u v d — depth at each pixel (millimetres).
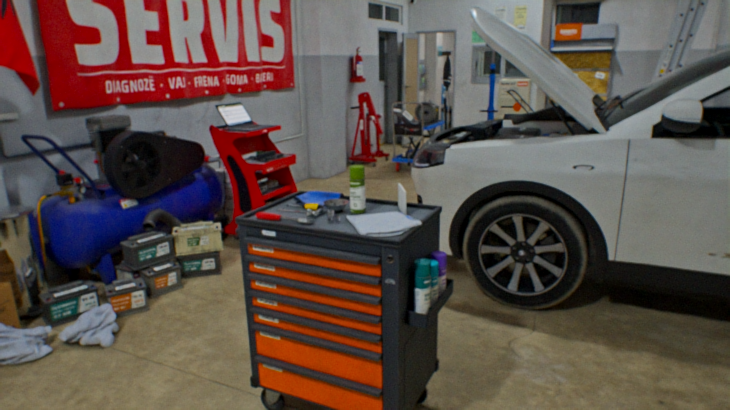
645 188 2750
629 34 9214
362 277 1839
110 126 3690
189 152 4136
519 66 3038
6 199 3409
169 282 3598
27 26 3526
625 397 2407
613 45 9293
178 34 4647
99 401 2452
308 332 2046
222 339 2979
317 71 6570
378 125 7726
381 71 10162
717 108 3977
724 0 4864
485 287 3314
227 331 3066
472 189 3179
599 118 3202
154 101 4498
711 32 8429
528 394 2442
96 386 2567
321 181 6824
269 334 2145
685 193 2677
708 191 2628
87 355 2842
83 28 3847
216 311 3315
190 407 2396
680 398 2393
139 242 3502
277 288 2058
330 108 6848
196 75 4920
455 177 3228
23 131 3575
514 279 3246
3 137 3463
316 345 2014
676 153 2688
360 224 1928
